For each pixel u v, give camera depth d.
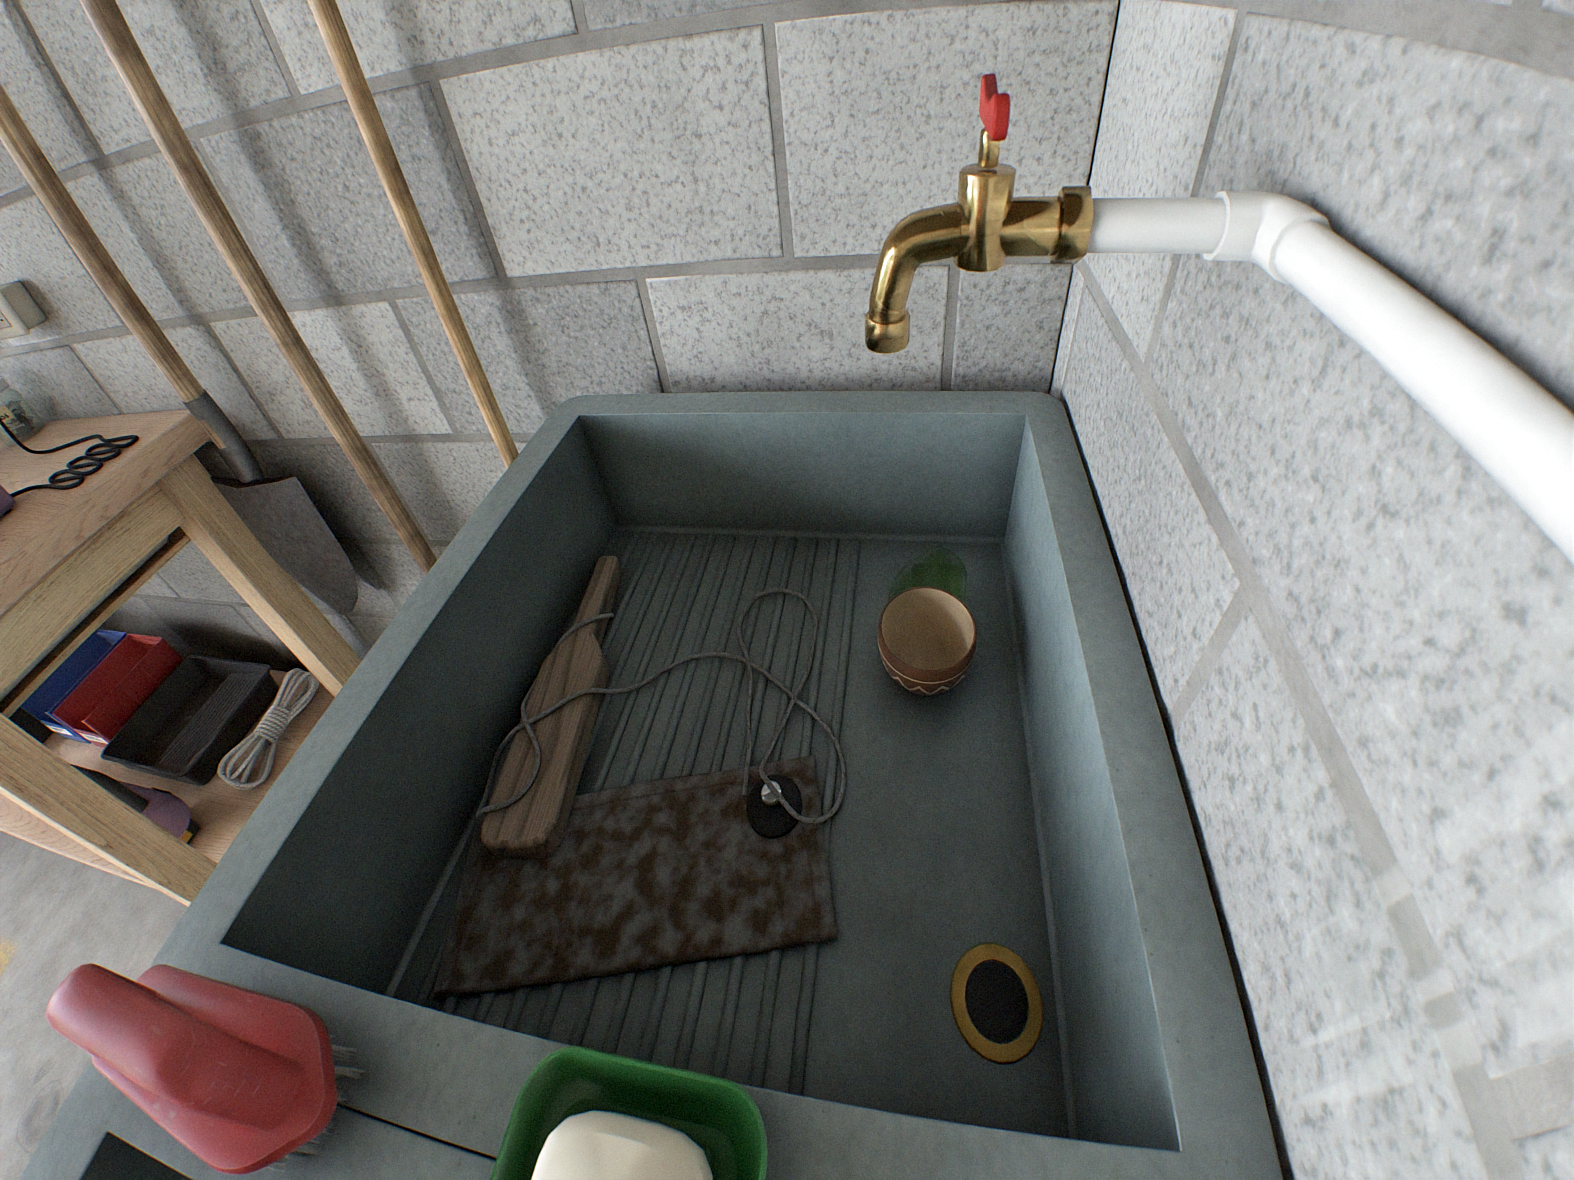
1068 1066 0.372
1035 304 0.632
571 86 0.562
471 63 0.559
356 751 0.409
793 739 0.561
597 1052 0.249
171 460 0.879
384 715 0.433
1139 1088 0.269
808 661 0.622
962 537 0.724
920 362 0.697
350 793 0.404
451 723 0.504
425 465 0.929
